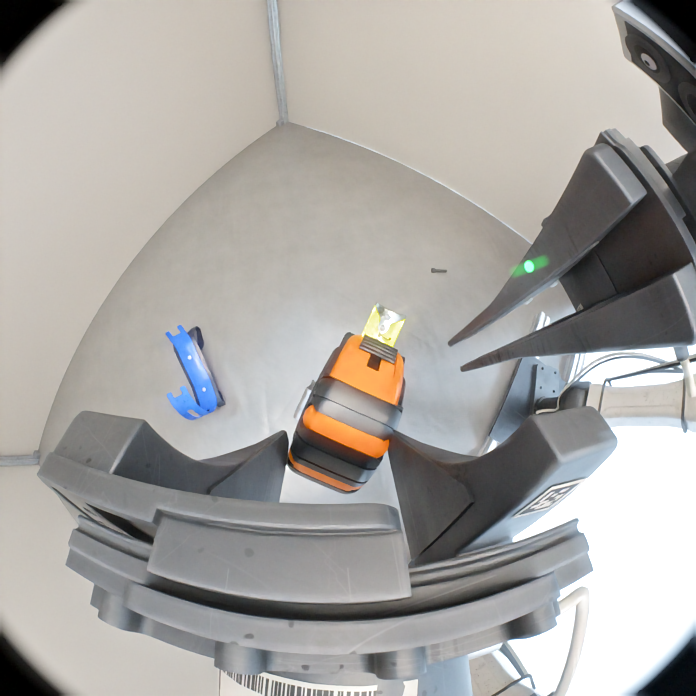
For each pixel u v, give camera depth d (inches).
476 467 2.17
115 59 5.78
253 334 19.51
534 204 19.34
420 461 3.58
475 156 19.02
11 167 4.49
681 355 2.23
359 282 20.91
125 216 16.84
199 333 19.21
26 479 11.71
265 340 19.47
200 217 21.73
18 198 6.40
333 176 23.47
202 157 20.30
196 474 2.01
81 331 18.02
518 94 11.43
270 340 19.49
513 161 17.08
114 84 7.48
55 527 11.20
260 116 22.32
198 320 19.50
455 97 14.75
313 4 9.87
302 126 25.48
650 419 7.74
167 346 18.88
